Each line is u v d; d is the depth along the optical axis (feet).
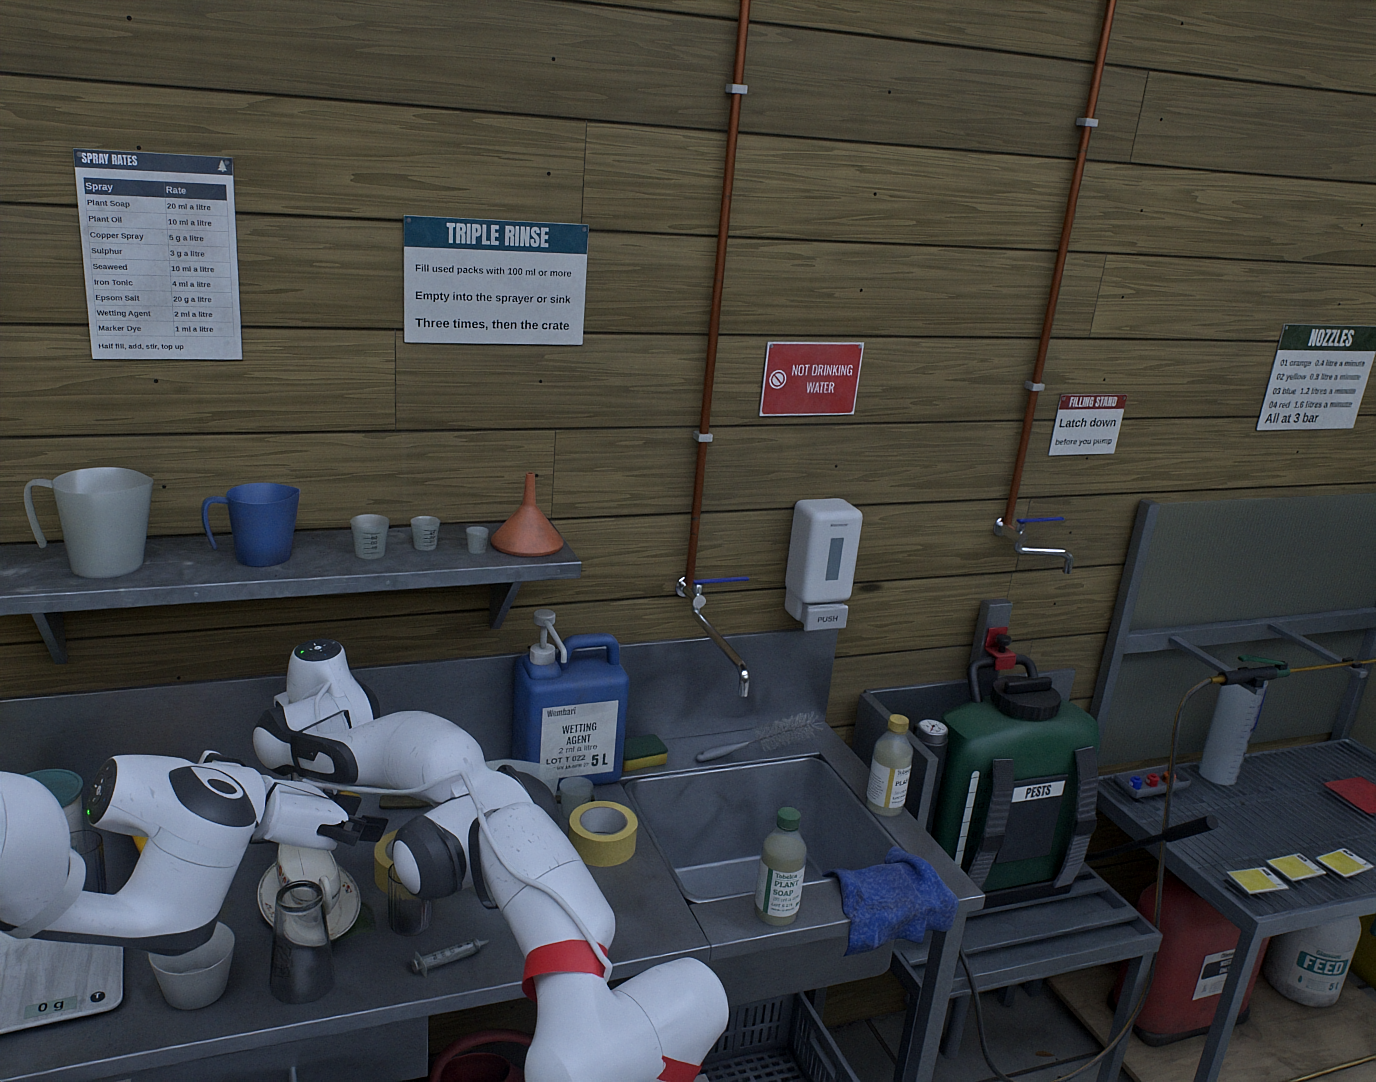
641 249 6.389
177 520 6.058
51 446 5.719
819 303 6.887
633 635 7.285
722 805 7.425
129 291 5.574
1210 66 7.223
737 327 6.759
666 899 6.082
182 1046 4.927
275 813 4.390
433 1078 6.688
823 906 6.137
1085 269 7.455
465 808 4.693
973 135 6.836
